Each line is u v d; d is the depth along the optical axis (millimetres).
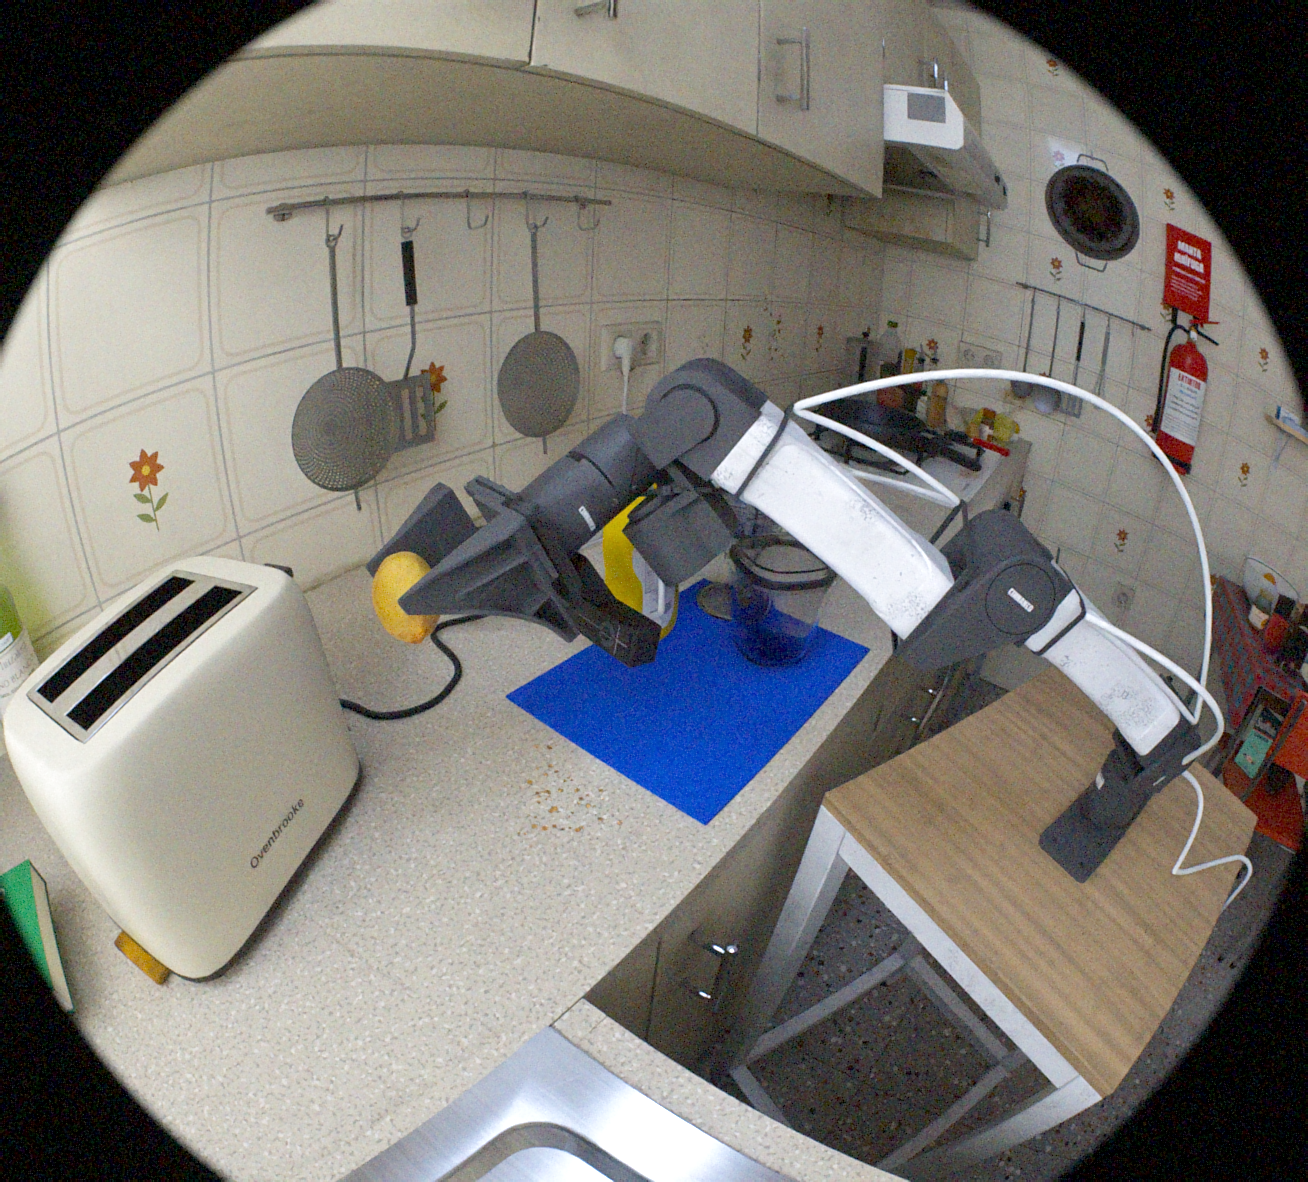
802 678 616
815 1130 873
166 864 250
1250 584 1156
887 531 405
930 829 501
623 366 1014
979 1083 803
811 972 1209
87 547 463
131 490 491
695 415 385
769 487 409
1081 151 1113
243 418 578
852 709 596
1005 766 565
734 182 962
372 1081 265
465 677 602
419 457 803
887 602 425
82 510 445
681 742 534
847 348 1393
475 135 570
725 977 477
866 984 1043
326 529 727
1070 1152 666
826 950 1258
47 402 363
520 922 381
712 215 1056
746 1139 253
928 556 411
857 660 645
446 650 626
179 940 258
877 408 1324
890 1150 805
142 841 234
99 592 490
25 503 377
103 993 245
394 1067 277
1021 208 1373
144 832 236
